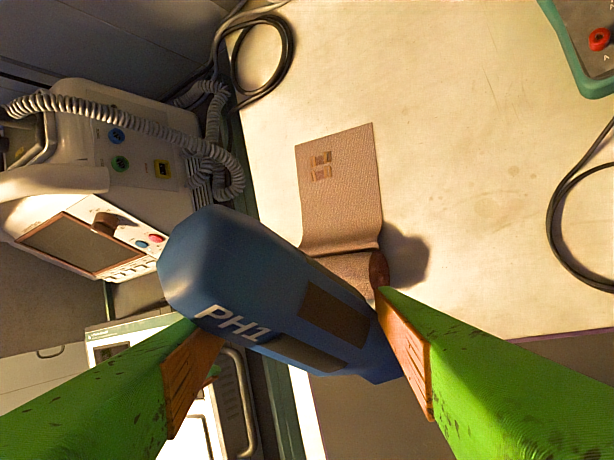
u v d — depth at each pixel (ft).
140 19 1.988
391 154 1.385
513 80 1.171
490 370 0.165
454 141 1.264
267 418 1.951
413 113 1.343
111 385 0.181
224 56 2.415
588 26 0.961
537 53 1.137
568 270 1.067
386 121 1.398
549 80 1.119
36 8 1.798
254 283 0.264
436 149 1.296
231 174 2.064
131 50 2.195
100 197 1.646
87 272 2.297
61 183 1.517
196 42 2.240
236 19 1.780
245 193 2.108
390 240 1.382
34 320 2.553
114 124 1.739
